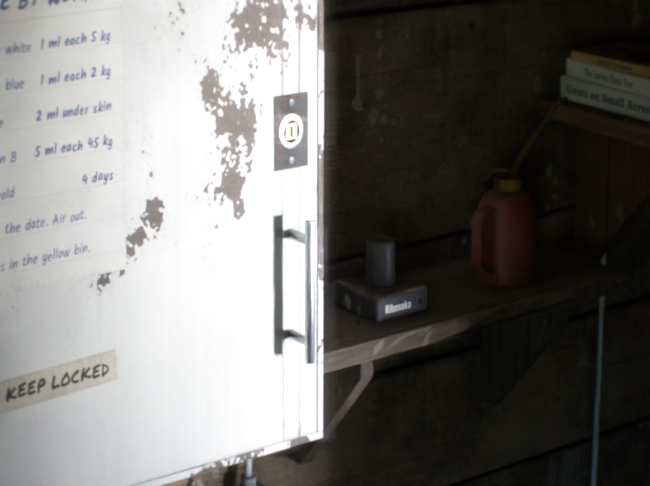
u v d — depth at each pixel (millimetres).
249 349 2016
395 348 2253
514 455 2720
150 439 1954
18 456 1855
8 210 1796
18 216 1804
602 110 2538
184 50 1891
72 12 1800
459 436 2640
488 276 2439
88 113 1833
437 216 2533
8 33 1759
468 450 2657
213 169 1942
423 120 2485
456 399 2623
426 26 2458
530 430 2732
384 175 2460
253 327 2014
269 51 1959
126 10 1839
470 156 2552
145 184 1892
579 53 2579
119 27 1837
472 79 2528
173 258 1931
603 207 2649
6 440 1842
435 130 2502
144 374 1934
